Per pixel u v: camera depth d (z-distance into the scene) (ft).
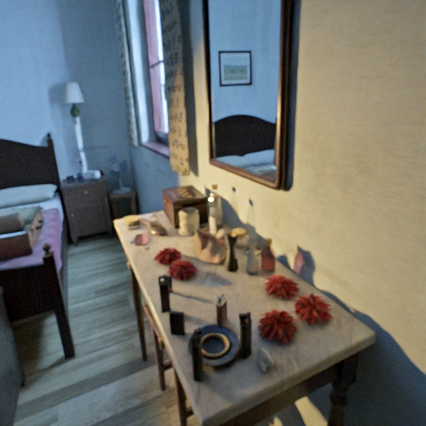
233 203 4.406
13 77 9.700
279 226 3.445
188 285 3.143
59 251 7.103
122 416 4.765
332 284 2.809
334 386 2.646
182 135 5.279
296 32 2.717
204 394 1.962
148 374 5.479
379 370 2.471
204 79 4.629
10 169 10.147
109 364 5.742
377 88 2.097
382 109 2.088
